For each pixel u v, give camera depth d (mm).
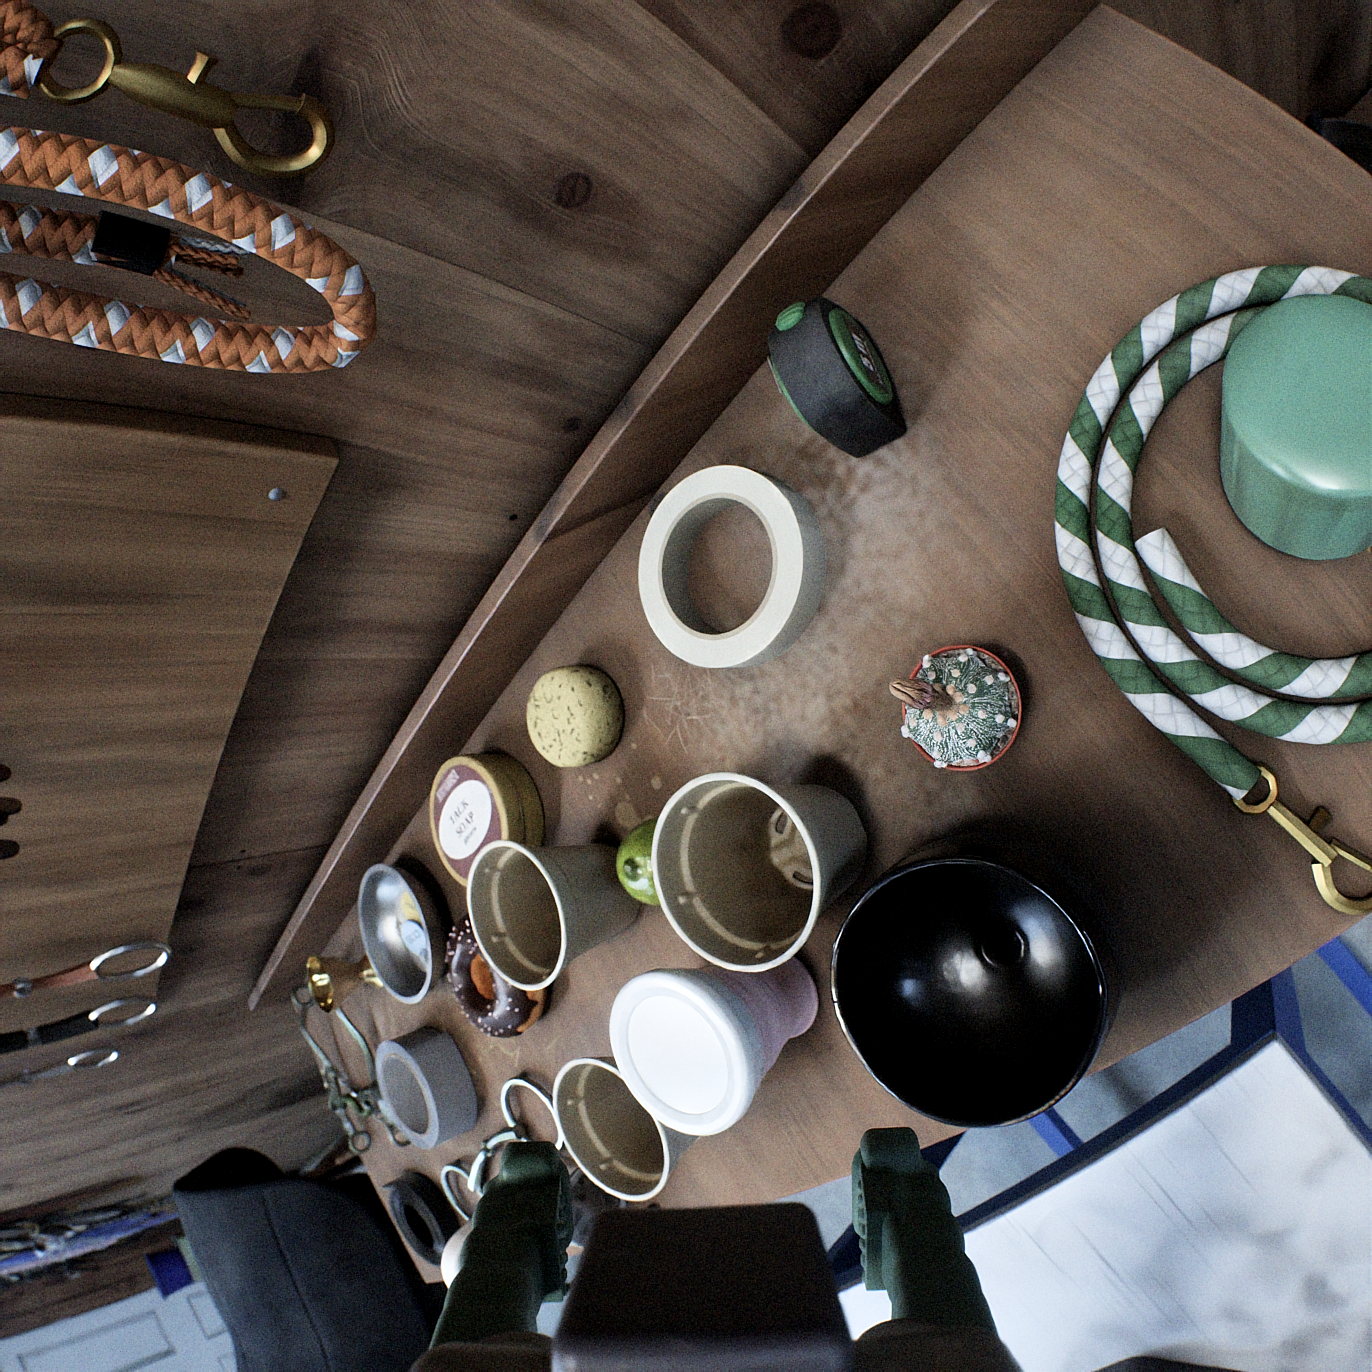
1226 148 251
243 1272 1162
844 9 260
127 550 288
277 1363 1117
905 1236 139
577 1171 504
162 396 260
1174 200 271
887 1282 139
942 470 357
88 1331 2613
